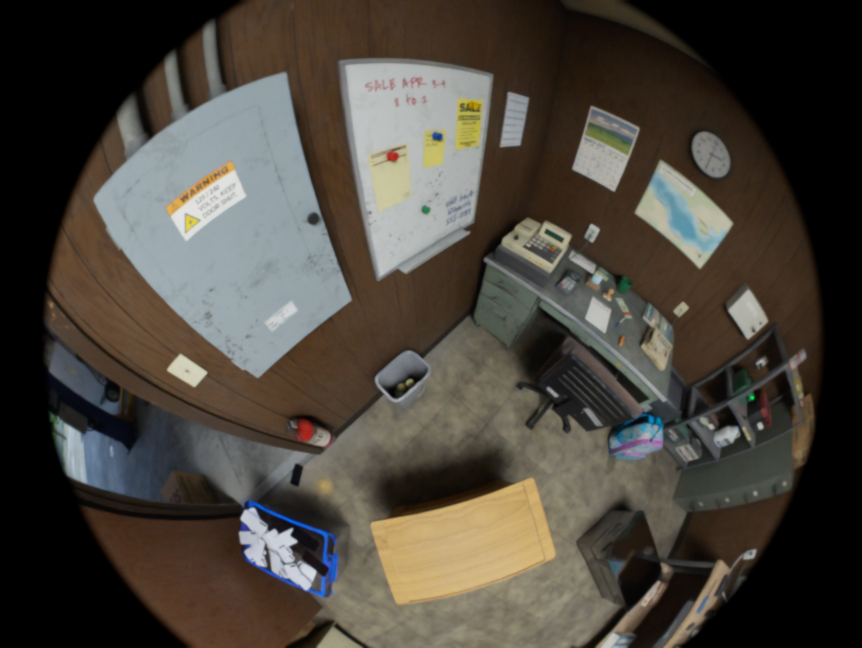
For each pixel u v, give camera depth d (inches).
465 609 31.95
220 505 34.31
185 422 51.64
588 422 37.32
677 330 41.03
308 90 9.03
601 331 40.09
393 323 44.13
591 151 32.77
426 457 54.72
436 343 69.97
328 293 21.80
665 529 34.28
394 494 49.53
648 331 38.89
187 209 6.88
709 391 36.61
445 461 54.25
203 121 3.98
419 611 31.65
